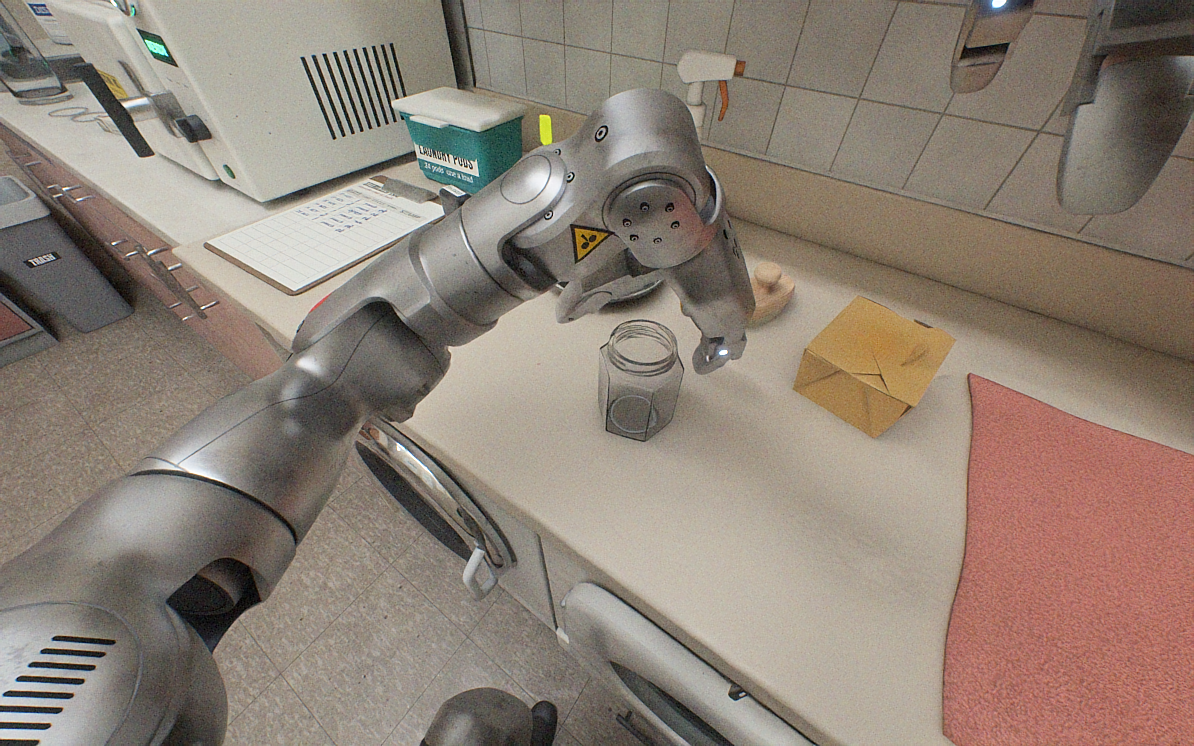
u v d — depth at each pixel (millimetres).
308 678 1001
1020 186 525
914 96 532
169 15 538
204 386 1601
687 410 443
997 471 398
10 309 1582
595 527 353
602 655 629
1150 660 297
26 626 107
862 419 422
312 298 550
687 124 180
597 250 208
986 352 522
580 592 557
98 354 1695
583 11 698
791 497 378
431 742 410
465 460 393
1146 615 317
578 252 203
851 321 452
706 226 203
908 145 563
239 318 879
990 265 579
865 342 430
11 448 1393
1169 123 121
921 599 323
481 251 199
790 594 322
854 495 382
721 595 320
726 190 725
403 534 1243
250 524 154
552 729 939
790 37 567
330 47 690
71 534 129
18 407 1506
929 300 594
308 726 942
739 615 311
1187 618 317
